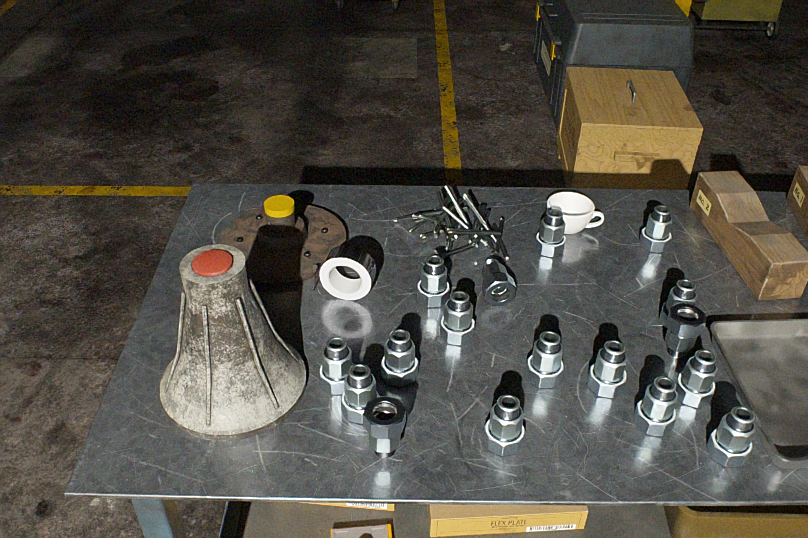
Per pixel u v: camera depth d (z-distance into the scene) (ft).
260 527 5.837
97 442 3.812
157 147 11.972
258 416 3.855
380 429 3.563
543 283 4.850
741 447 3.651
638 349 4.382
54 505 6.795
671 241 5.224
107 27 16.085
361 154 11.836
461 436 3.872
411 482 3.648
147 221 10.355
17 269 9.500
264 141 12.141
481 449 3.808
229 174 11.337
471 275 4.908
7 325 8.678
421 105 13.198
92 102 13.231
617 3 11.812
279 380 3.931
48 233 10.118
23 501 6.820
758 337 4.451
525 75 14.243
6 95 13.462
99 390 7.909
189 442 3.822
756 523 5.434
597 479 3.668
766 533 5.529
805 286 4.849
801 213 5.379
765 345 4.408
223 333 3.670
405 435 3.874
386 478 3.665
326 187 5.726
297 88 13.701
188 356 3.781
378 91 13.626
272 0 17.434
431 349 4.369
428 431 3.896
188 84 13.818
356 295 4.669
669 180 10.245
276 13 16.755
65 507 6.781
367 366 3.856
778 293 4.706
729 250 5.038
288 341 4.410
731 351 4.367
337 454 3.776
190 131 12.395
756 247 4.709
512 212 5.484
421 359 4.305
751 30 16.339
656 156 9.928
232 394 3.789
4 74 14.178
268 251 4.949
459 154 11.861
